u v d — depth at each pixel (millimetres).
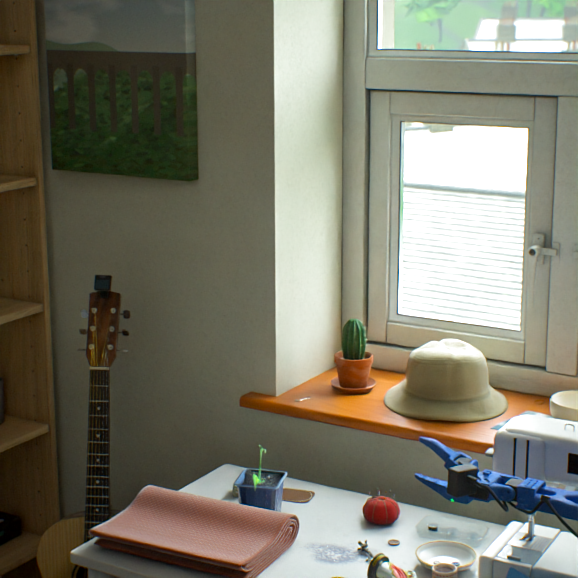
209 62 2686
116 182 2885
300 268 2795
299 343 2831
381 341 2965
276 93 2623
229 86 2672
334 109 2847
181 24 2662
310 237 2819
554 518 2472
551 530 2192
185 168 2732
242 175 2699
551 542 2152
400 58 2783
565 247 2664
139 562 2235
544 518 2483
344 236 2943
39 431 3059
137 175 2805
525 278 2752
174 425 2938
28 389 3099
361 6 2803
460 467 1870
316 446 2737
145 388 2962
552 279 2693
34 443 3125
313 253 2839
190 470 2939
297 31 2668
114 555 2264
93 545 2305
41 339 3042
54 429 3097
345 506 2478
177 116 2715
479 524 2391
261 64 2619
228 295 2781
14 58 2910
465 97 2733
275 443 2794
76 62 2832
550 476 2045
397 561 2235
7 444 2965
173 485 2976
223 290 2786
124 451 3037
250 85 2644
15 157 2970
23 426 3071
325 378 2895
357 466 2691
